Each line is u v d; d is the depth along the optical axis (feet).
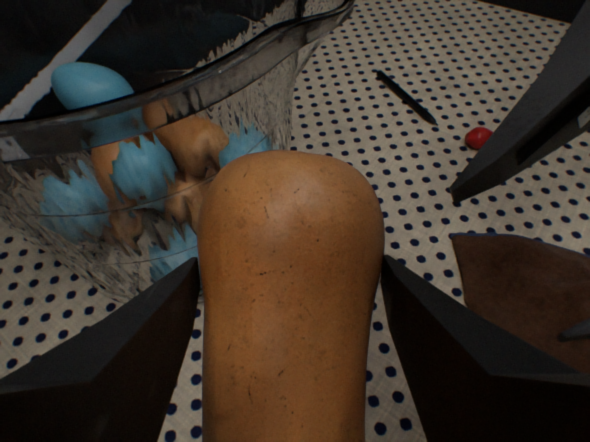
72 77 1.239
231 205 0.354
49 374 0.236
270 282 0.341
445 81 1.986
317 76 2.059
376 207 0.386
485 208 1.507
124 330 0.279
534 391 0.198
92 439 0.235
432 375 0.305
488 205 1.515
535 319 1.213
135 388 0.282
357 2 2.511
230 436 0.345
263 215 0.340
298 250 0.337
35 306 1.346
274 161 0.362
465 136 1.686
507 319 1.219
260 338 0.343
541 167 1.617
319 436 0.336
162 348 0.321
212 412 0.362
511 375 0.226
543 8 2.278
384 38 2.247
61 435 0.208
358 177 0.383
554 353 1.135
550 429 0.189
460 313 0.299
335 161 0.381
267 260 0.339
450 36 2.229
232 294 0.355
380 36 2.262
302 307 0.342
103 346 0.262
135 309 0.307
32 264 1.447
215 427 0.357
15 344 1.269
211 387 0.366
